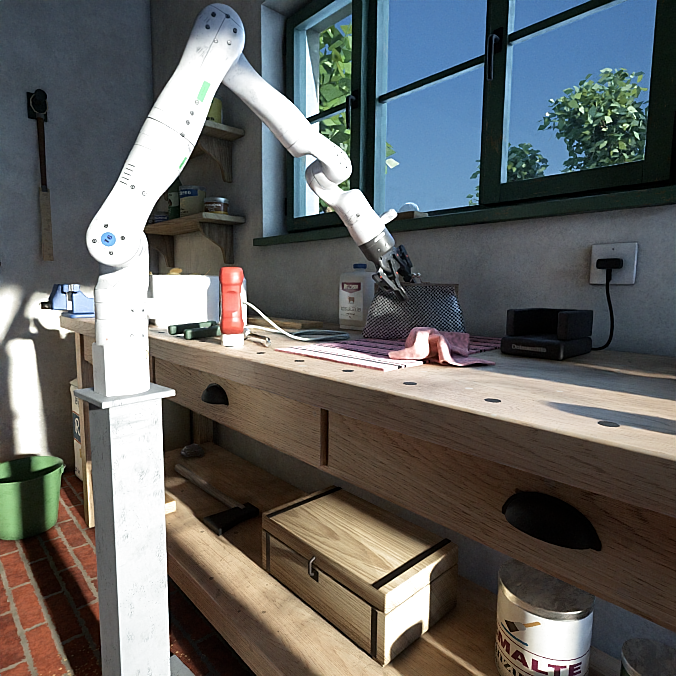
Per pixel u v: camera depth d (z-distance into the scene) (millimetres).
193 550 1319
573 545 452
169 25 2379
